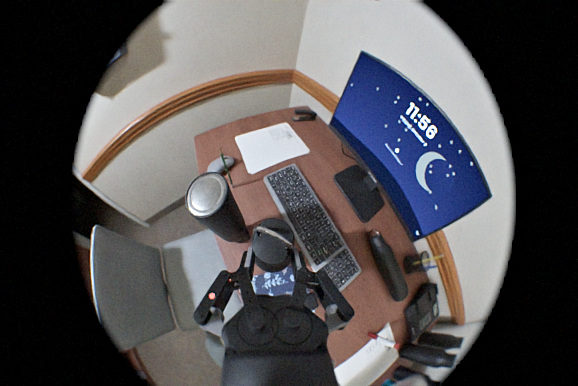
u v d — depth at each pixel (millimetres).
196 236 596
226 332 64
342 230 447
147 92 291
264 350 58
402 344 264
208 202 163
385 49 256
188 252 540
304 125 664
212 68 449
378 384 180
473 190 131
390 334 291
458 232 262
